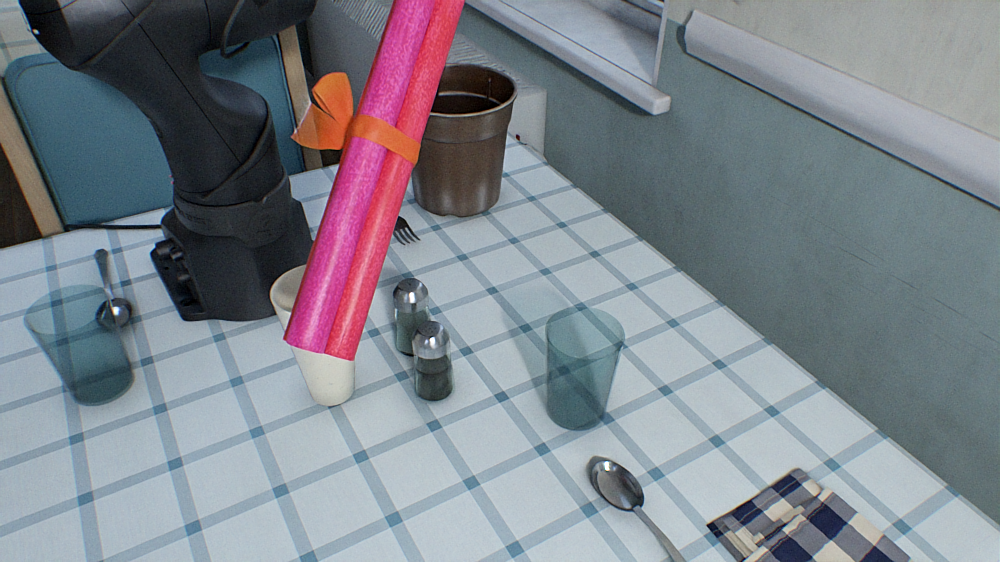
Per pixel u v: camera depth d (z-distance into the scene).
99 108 1.014
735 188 1.036
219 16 0.613
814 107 0.863
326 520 0.597
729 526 0.598
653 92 1.102
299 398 0.703
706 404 0.708
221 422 0.677
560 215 0.969
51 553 0.568
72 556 0.566
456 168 0.901
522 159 1.088
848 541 0.586
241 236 0.734
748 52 0.917
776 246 1.001
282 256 0.781
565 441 0.668
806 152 0.907
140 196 1.092
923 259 0.810
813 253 0.947
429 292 0.835
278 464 0.641
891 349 0.885
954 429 0.842
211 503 0.607
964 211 0.752
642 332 0.789
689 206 1.136
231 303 0.777
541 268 0.875
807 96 0.859
